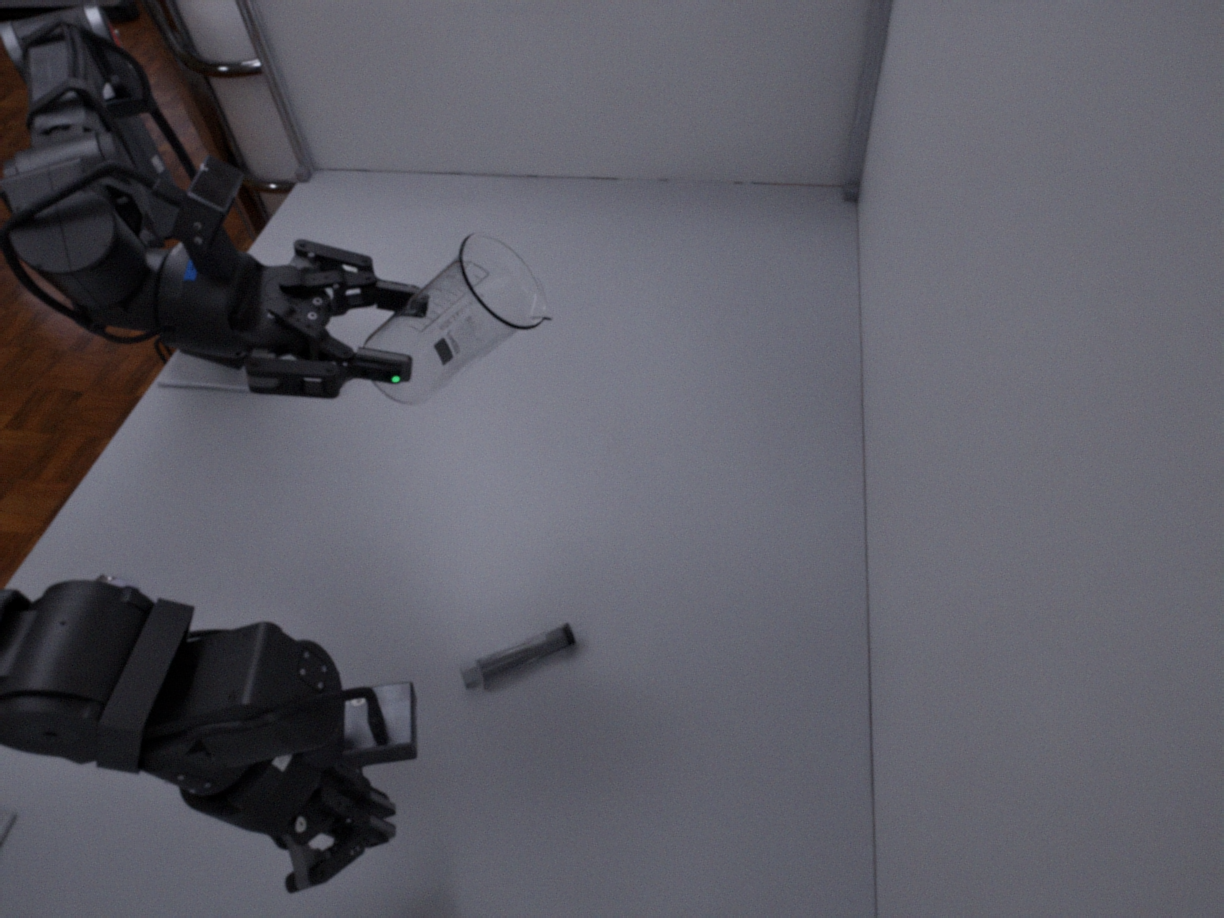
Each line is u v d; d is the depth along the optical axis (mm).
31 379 2338
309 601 848
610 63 1169
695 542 859
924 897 497
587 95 1210
